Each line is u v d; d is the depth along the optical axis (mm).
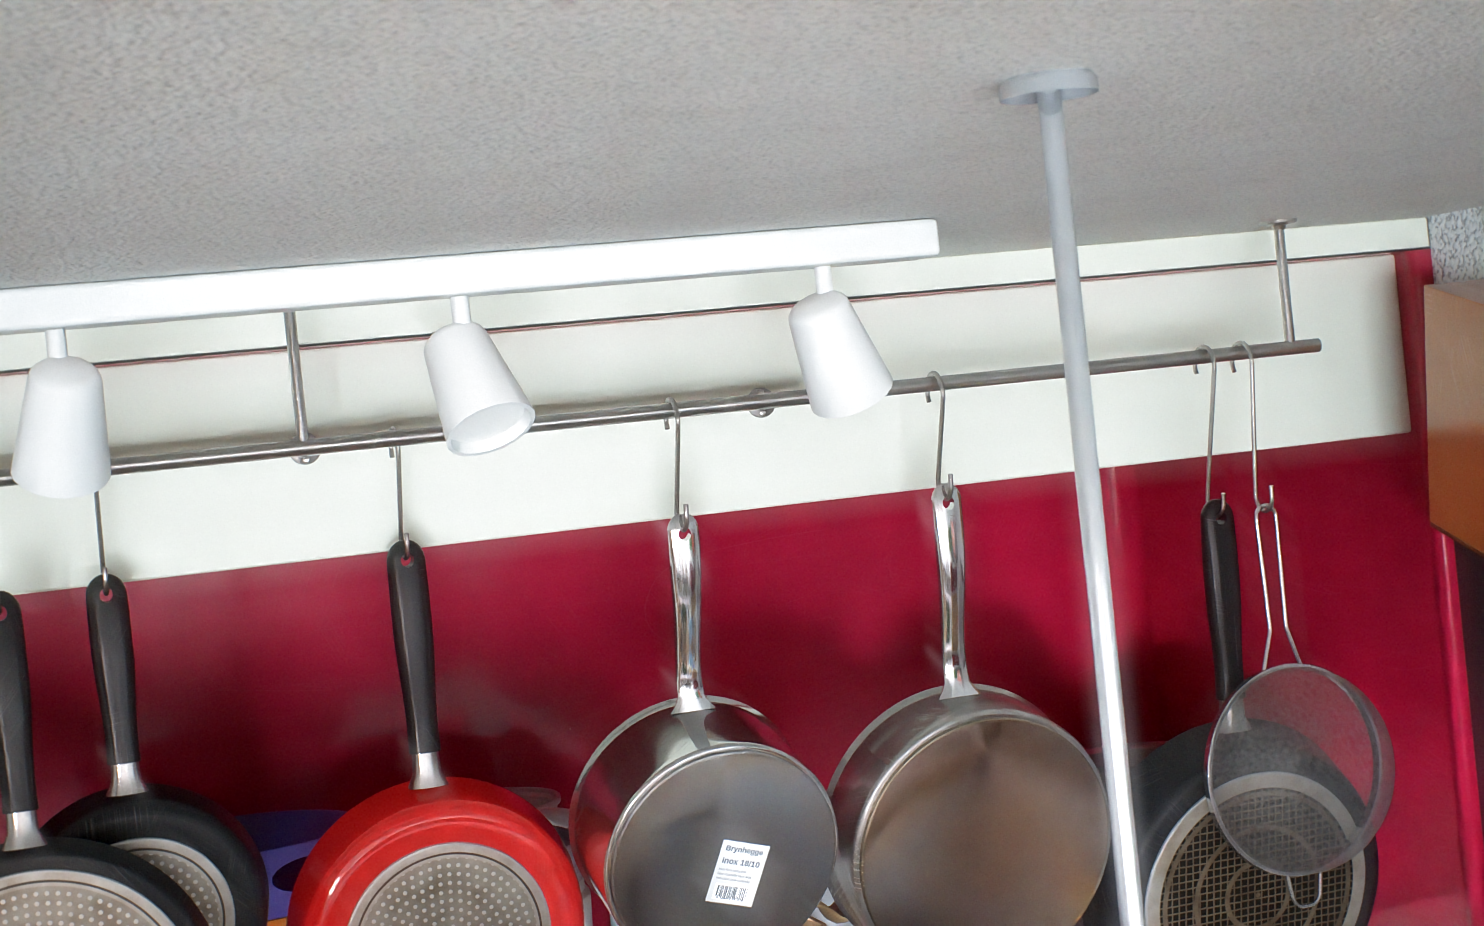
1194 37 853
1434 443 1992
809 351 1533
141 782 1743
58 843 1638
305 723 2423
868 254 1539
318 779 2426
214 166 929
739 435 1960
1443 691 2169
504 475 1895
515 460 1898
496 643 2489
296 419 1701
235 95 760
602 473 1921
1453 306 1918
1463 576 2136
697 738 1770
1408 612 2210
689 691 1820
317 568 2430
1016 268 2010
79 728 2350
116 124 795
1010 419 2041
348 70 735
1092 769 1879
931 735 1829
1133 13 783
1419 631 2196
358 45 692
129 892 1647
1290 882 1940
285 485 1838
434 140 919
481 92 808
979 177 1310
